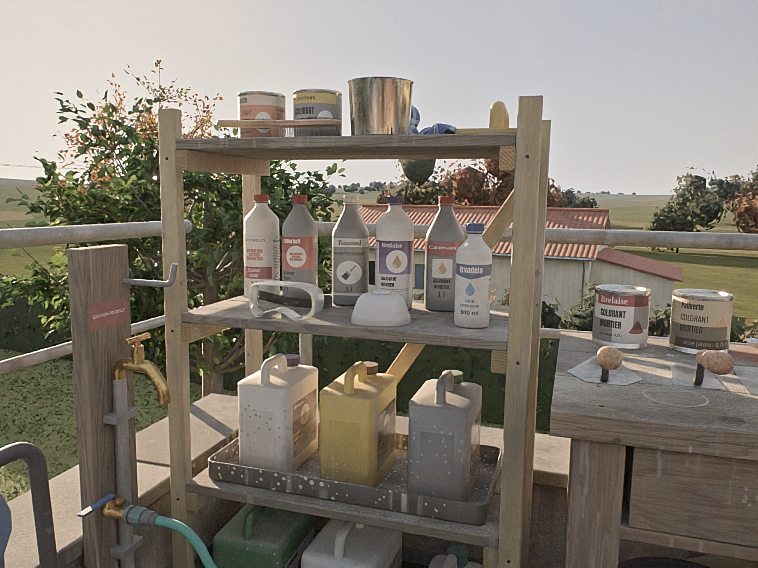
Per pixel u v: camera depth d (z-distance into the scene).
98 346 1.137
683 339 1.222
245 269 1.487
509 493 1.130
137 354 1.140
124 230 1.608
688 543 0.868
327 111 1.336
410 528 1.203
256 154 1.369
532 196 1.051
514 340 1.092
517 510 1.130
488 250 1.173
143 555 1.379
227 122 1.267
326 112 1.335
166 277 1.300
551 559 1.523
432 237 1.336
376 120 1.132
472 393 1.325
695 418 0.857
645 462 0.870
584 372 1.071
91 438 1.134
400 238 1.324
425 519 1.216
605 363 0.871
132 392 1.233
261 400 1.365
